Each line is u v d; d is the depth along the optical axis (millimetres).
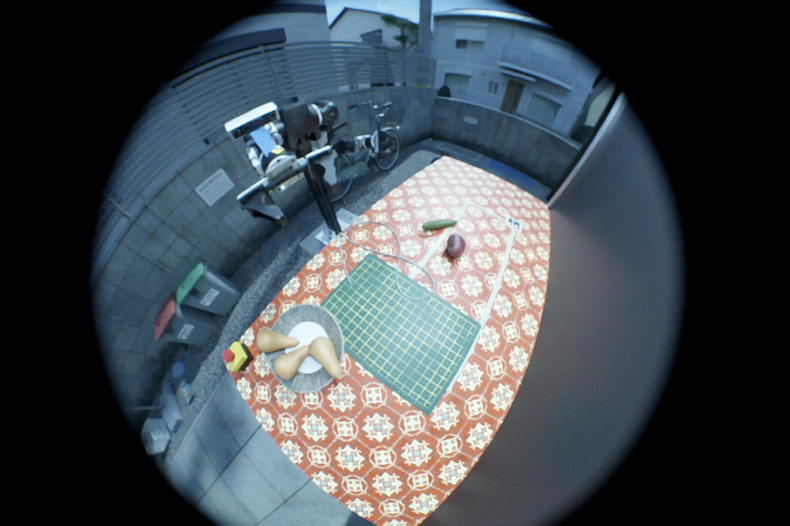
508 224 615
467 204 674
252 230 1467
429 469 251
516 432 226
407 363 388
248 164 1038
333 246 577
